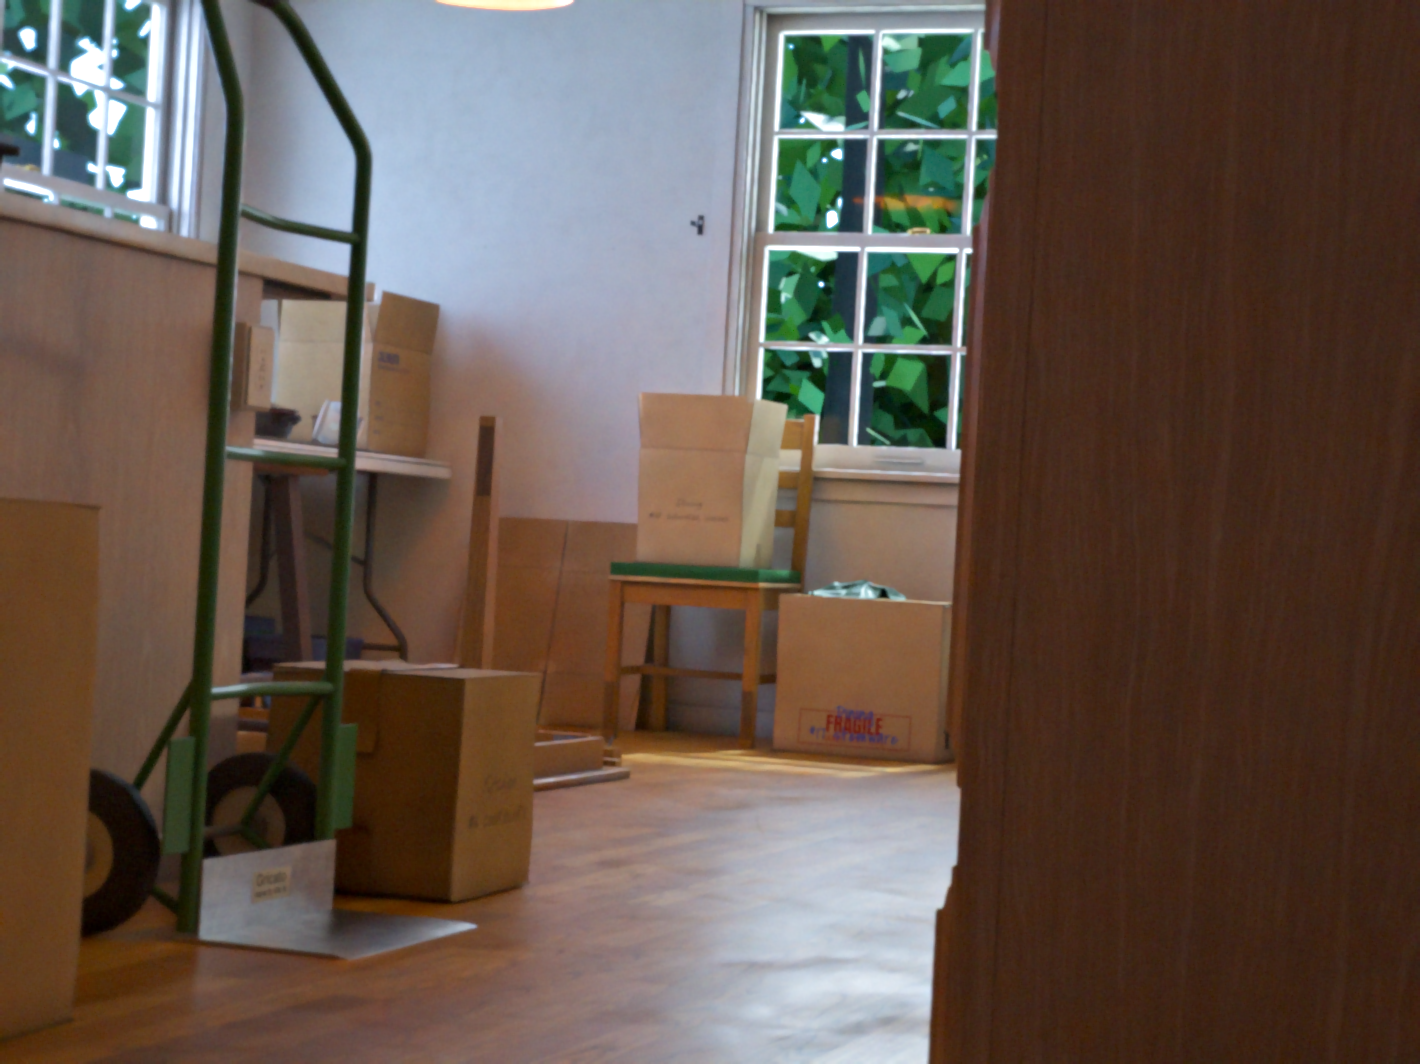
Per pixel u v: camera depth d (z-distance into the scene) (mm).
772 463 7881
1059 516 1171
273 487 4536
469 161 8503
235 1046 2802
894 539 8030
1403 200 1128
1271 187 1146
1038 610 1173
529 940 3670
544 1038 2942
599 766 6333
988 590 1180
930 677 7465
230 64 3526
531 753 4261
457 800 3997
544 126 8425
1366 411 1131
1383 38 1133
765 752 7534
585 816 5430
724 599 7653
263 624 8318
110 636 3895
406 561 8535
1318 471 1136
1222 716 1146
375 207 8603
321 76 3814
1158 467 1158
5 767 2735
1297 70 1144
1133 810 1157
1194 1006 1147
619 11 8355
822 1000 3302
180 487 4050
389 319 8149
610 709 7734
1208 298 1153
